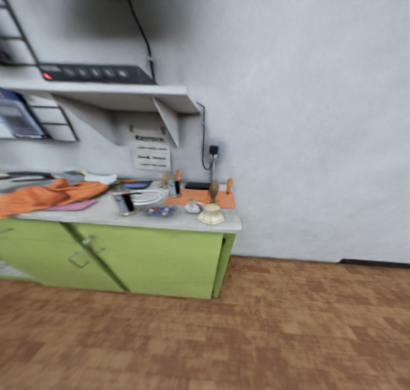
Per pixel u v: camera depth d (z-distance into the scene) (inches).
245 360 24.29
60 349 24.53
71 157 27.78
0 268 35.09
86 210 16.23
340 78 18.07
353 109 20.02
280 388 21.65
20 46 17.58
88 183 22.59
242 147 24.39
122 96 14.58
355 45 16.23
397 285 39.28
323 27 15.55
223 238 17.21
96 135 24.71
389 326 29.97
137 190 23.41
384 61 16.88
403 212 31.08
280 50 16.86
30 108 19.74
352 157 24.26
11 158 28.81
